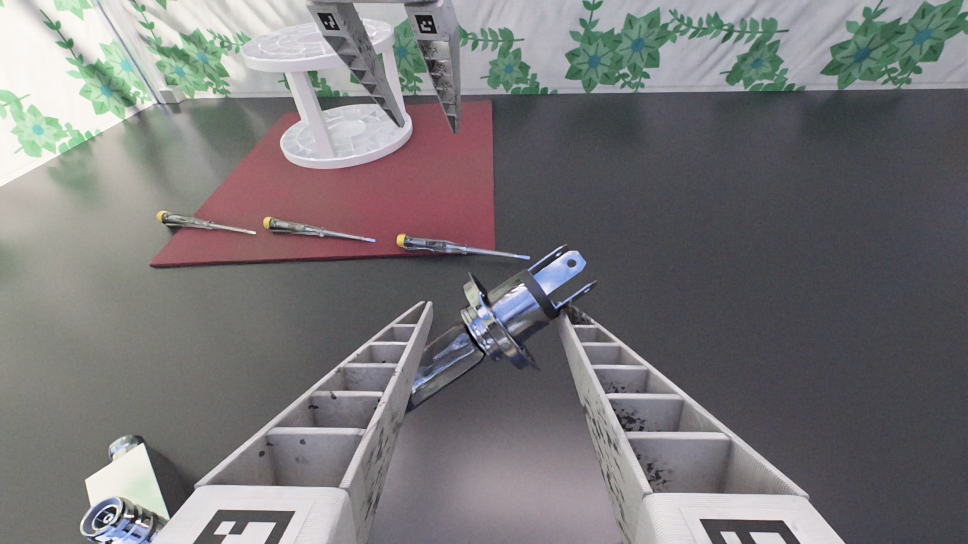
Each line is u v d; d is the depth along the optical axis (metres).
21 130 0.619
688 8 0.607
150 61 0.782
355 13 0.285
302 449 0.082
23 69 0.618
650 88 0.692
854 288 0.350
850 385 0.286
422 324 0.136
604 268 0.389
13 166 0.612
